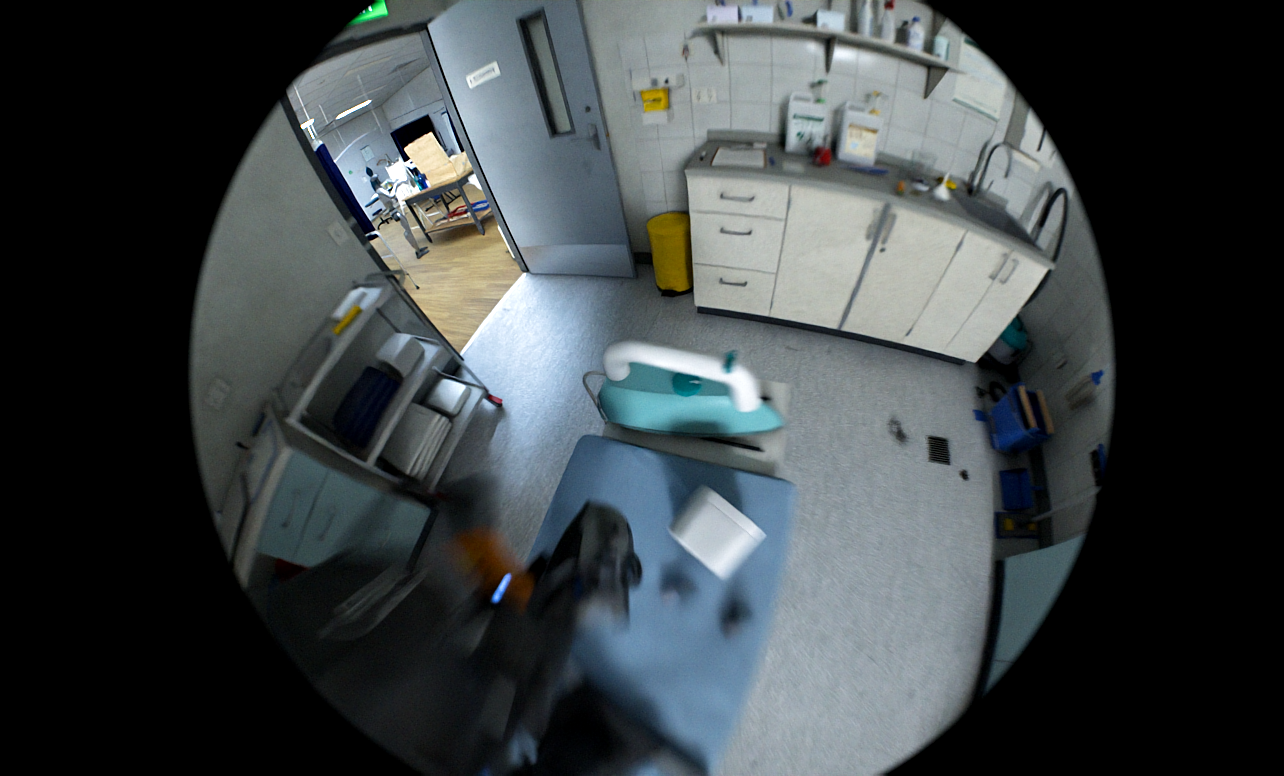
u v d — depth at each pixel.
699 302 1.632
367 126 5.082
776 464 0.410
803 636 0.791
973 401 1.163
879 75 0.707
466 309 2.218
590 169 1.443
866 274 1.123
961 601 0.655
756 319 1.684
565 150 1.368
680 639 0.281
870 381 1.366
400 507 0.969
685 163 1.460
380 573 0.060
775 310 1.498
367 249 1.041
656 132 1.344
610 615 0.146
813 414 1.320
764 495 0.373
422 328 1.499
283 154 0.445
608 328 1.821
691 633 0.284
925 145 0.855
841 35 0.553
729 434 0.435
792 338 1.596
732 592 0.307
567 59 0.924
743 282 1.424
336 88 2.129
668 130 1.318
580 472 0.427
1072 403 0.573
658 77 0.989
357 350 1.115
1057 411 0.710
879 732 0.432
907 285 1.065
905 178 0.924
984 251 0.743
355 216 2.917
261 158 0.351
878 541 0.934
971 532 0.811
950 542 0.826
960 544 0.803
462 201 4.499
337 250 0.889
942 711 0.365
